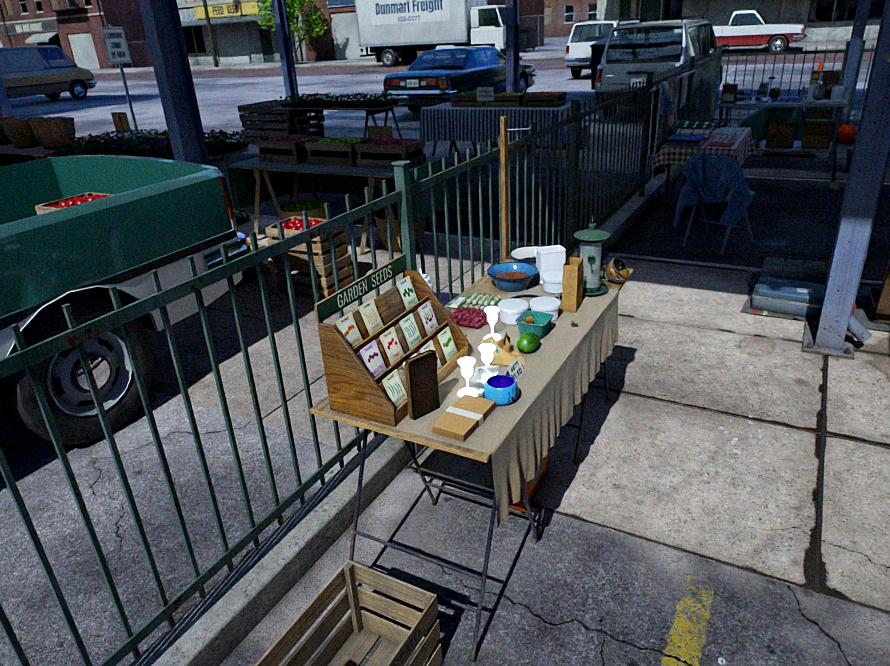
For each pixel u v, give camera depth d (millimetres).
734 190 4988
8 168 4316
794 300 4170
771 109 9129
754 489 2718
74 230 3024
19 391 2927
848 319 3643
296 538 2421
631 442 3065
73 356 3143
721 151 5596
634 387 3517
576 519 2619
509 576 2365
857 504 2603
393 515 2697
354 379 1924
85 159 4358
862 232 3440
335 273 2427
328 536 2527
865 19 8768
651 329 4150
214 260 3752
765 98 7791
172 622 1995
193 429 1944
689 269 5078
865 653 2007
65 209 3037
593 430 3171
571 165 4613
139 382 1749
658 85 5804
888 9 3027
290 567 2344
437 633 1983
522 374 2167
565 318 2555
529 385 2101
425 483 2626
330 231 2356
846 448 2933
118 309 1658
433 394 1972
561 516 2636
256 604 2210
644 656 2040
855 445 2949
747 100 8091
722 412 3252
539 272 2893
